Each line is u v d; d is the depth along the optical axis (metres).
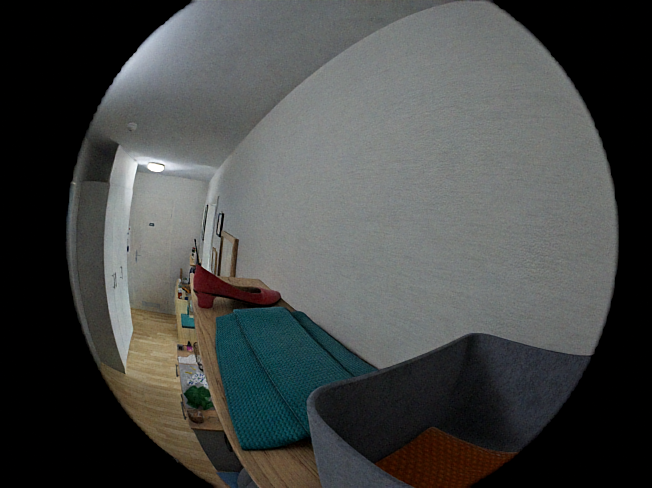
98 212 1.246
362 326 0.389
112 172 1.333
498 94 0.221
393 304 0.344
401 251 0.345
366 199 0.418
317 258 0.522
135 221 3.054
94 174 1.343
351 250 0.435
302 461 0.134
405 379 0.141
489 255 0.237
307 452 0.149
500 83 0.214
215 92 0.822
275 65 0.655
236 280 0.723
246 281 0.740
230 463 0.775
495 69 0.215
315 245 0.535
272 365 0.263
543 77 0.147
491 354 0.186
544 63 0.131
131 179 2.134
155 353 2.203
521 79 0.183
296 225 0.621
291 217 0.651
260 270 0.815
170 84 0.656
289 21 0.420
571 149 0.141
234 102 0.942
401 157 0.362
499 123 0.226
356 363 0.314
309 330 0.406
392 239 0.362
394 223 0.362
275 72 0.702
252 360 0.278
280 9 0.361
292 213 0.649
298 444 0.159
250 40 0.493
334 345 0.370
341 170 0.489
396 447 0.142
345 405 0.112
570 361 0.100
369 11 0.365
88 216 1.135
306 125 0.663
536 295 0.180
